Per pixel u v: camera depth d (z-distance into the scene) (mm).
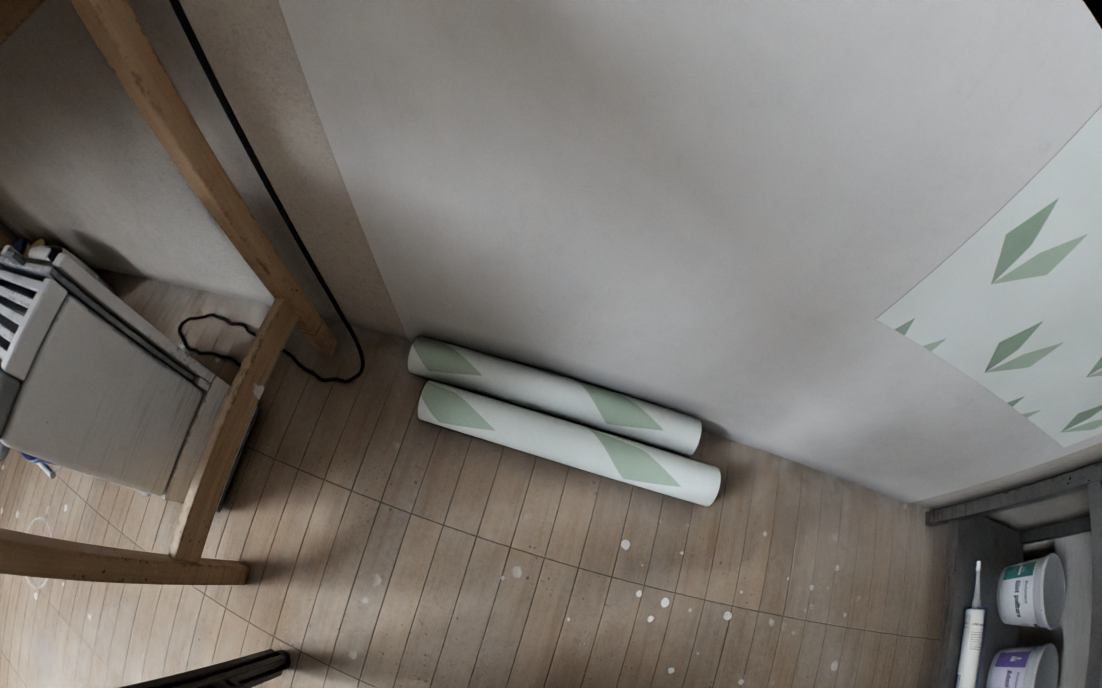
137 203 528
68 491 672
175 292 844
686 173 295
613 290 472
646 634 625
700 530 679
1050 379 235
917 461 529
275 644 607
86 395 343
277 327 594
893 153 188
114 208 553
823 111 193
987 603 507
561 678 604
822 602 630
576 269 459
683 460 655
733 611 633
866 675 575
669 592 647
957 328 279
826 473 710
